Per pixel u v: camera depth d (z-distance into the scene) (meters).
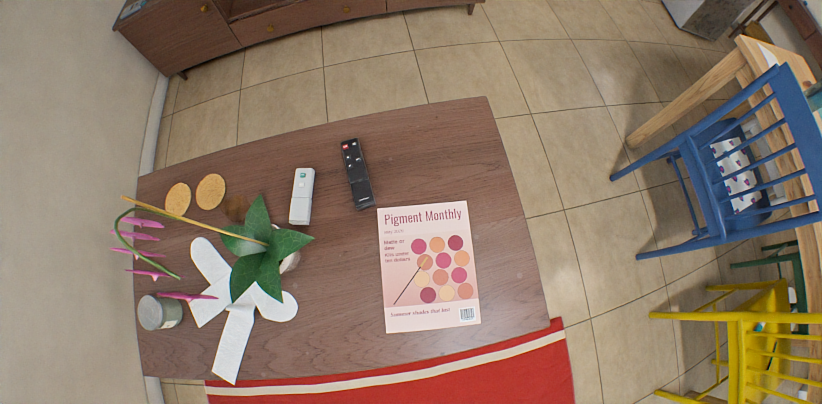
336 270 0.626
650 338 0.955
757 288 0.687
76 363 0.554
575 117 1.229
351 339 0.586
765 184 0.448
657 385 0.893
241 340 0.579
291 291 0.614
